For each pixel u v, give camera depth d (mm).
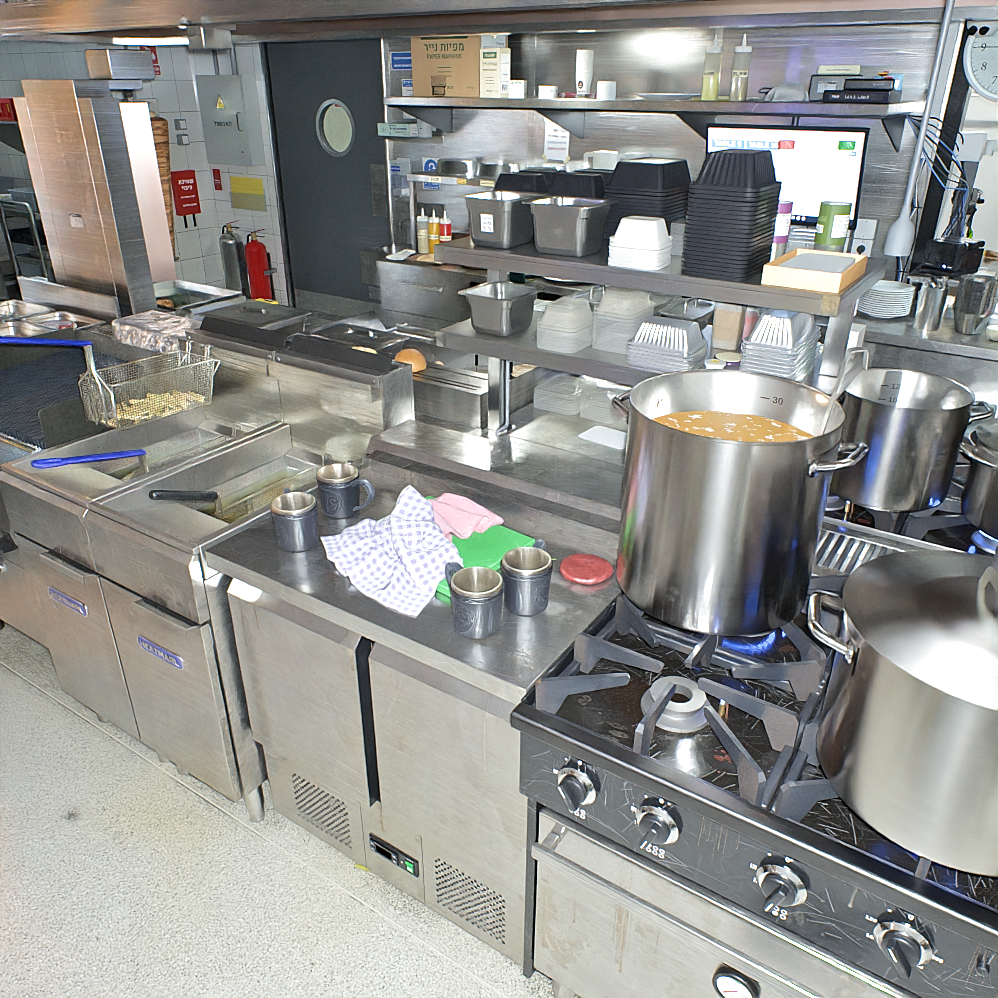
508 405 2331
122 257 3192
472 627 1479
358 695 1719
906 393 1955
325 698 1795
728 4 2563
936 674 922
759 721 1344
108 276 3288
